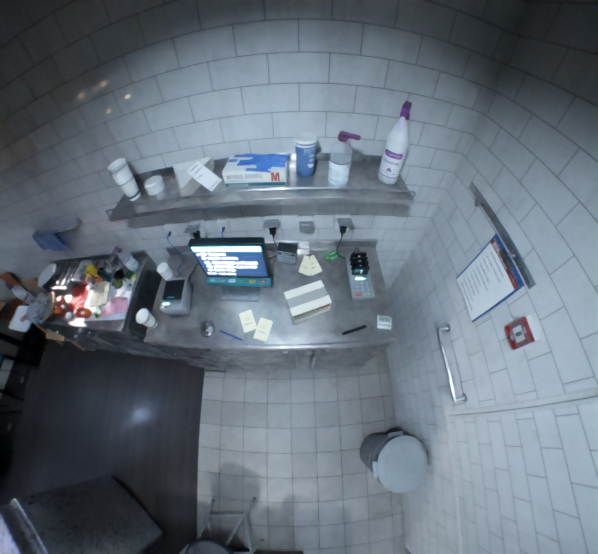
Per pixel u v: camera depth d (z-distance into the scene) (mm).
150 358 1818
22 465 1002
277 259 1281
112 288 1204
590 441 245
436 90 595
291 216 1157
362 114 711
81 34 336
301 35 484
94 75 454
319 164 864
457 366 905
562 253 396
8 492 822
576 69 237
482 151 678
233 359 1336
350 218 1102
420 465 955
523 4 281
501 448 533
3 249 1094
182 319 1106
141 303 1266
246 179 757
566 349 370
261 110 696
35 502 513
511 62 412
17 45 273
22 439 1138
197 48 483
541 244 470
